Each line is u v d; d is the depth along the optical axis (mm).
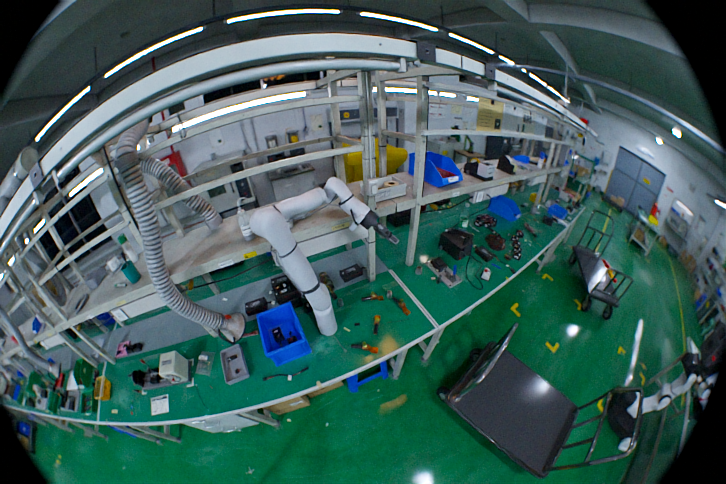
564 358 1283
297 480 899
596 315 1482
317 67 340
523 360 1422
